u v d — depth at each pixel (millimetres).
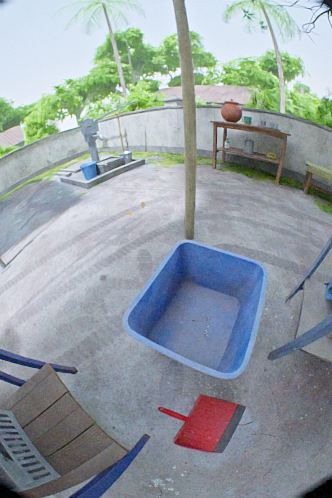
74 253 1162
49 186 2641
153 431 361
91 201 1804
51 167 4095
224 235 1182
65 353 619
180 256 751
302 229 1164
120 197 1789
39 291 904
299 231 1148
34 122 3893
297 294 744
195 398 466
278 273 877
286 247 1029
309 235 1099
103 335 705
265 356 547
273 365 503
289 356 510
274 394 398
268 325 657
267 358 533
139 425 383
